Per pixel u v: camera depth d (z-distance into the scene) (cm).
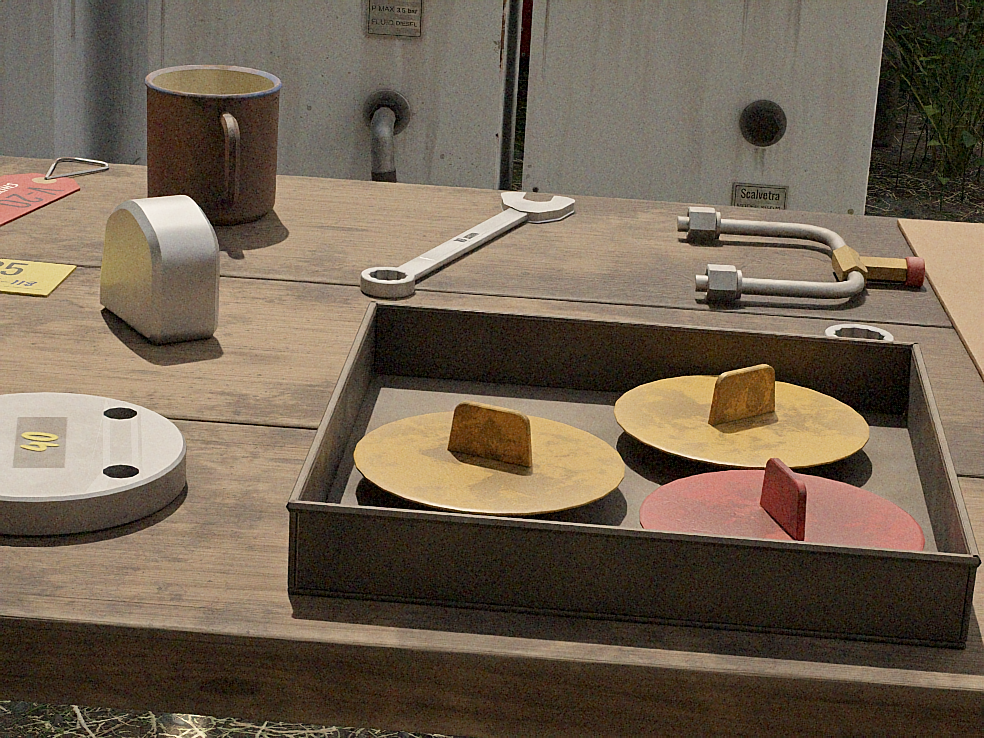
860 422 111.8
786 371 117.4
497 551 93.7
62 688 92.8
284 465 107.8
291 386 117.6
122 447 104.0
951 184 480.1
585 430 113.3
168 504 102.9
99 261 135.1
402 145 296.6
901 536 99.2
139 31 329.1
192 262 121.2
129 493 100.1
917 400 112.8
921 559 92.3
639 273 138.7
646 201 153.6
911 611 93.2
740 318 131.8
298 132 296.8
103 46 306.2
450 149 296.4
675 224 148.9
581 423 114.1
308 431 112.0
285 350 122.6
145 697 92.7
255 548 99.1
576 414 115.3
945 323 133.0
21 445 103.5
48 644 92.2
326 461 102.3
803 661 91.9
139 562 97.1
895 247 146.8
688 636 93.5
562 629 93.4
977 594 98.7
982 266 142.6
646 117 301.8
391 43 292.4
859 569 92.8
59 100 283.5
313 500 98.9
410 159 297.1
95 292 129.8
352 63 293.5
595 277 137.5
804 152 302.1
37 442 103.9
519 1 332.6
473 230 143.0
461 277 136.0
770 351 117.2
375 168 289.4
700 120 301.5
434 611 94.3
